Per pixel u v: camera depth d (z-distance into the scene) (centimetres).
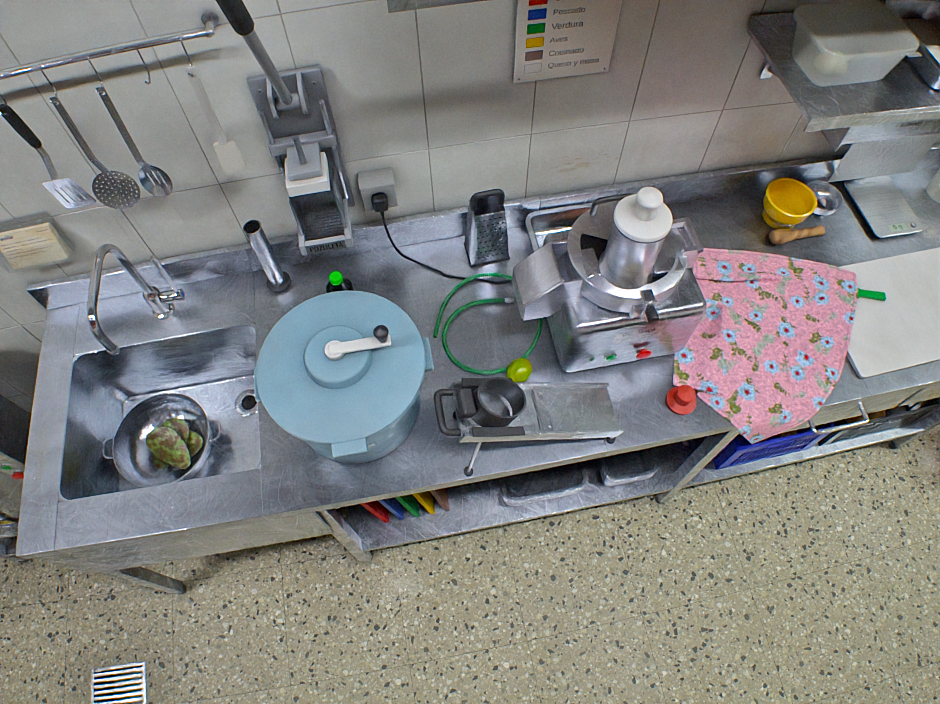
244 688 200.0
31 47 105.1
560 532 223.1
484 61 129.3
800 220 168.2
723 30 132.0
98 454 164.3
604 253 129.6
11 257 146.4
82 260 157.0
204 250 163.8
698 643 204.3
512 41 126.1
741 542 219.7
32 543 137.0
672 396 150.0
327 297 138.9
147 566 219.0
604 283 129.9
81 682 200.2
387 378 128.6
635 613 209.5
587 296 134.9
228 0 78.0
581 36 126.7
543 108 143.6
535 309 139.5
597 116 148.7
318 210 150.8
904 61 126.3
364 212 163.4
